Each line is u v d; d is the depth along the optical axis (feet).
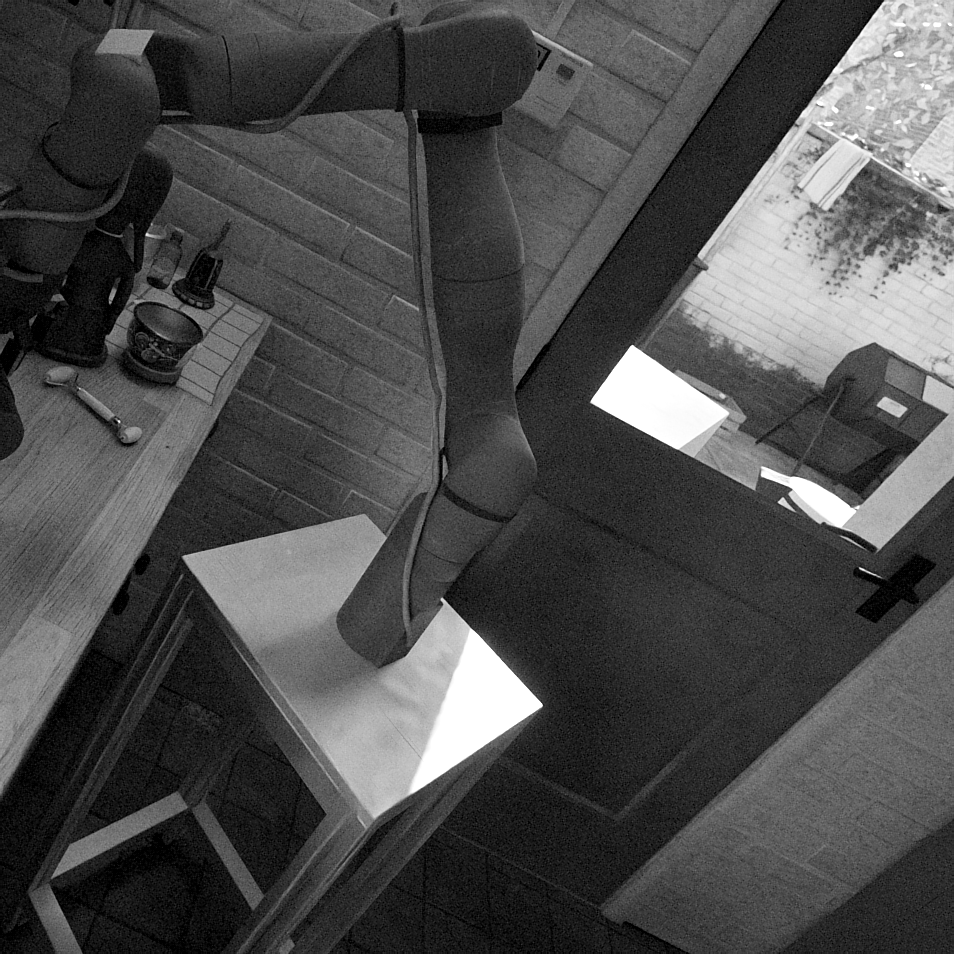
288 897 3.048
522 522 5.265
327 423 5.204
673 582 5.256
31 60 4.644
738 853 5.981
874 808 5.627
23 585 2.471
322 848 2.932
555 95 4.185
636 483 5.017
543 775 6.044
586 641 5.517
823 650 5.239
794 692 5.389
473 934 5.735
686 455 4.942
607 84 4.216
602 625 5.450
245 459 5.401
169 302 4.479
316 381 5.101
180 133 4.671
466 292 2.702
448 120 2.541
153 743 5.832
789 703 5.427
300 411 5.201
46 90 4.693
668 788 5.853
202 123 2.468
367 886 4.134
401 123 4.450
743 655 5.362
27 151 4.853
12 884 4.331
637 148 4.292
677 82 4.158
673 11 4.047
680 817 5.934
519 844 6.288
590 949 6.060
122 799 5.390
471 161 2.660
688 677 5.493
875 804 5.616
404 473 5.256
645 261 4.516
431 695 3.361
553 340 4.766
